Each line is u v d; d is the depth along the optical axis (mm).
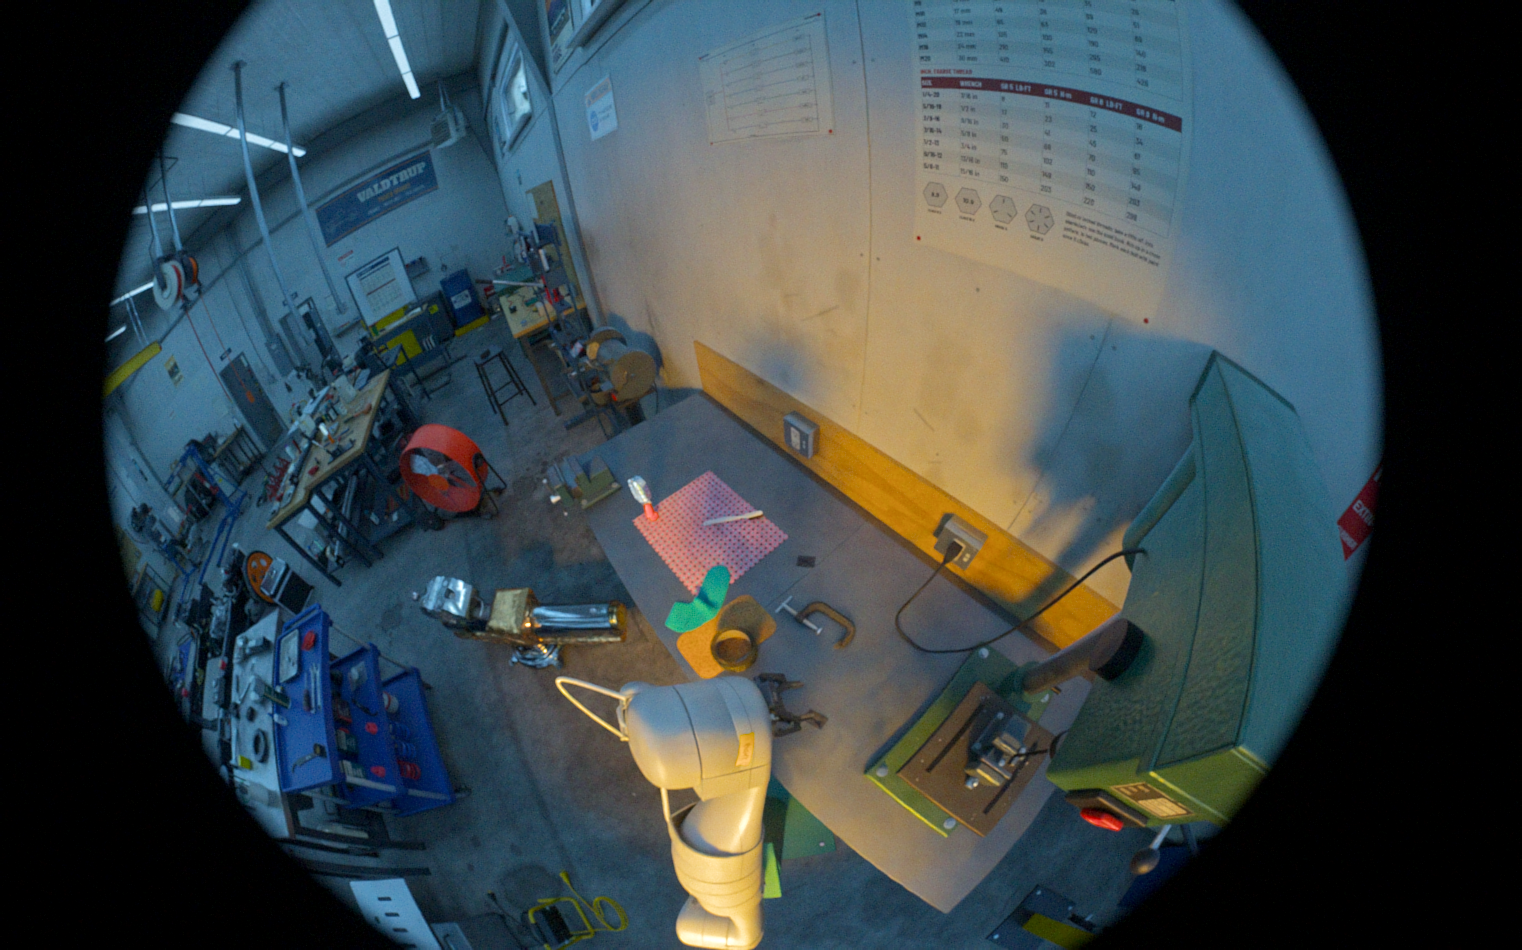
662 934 402
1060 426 504
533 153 2365
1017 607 702
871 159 564
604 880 610
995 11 239
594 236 1958
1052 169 334
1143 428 366
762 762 204
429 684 1236
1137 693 122
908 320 691
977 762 336
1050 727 460
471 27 2226
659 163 1092
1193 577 132
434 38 2016
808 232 782
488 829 693
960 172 452
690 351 1603
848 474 1071
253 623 971
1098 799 84
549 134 1854
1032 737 363
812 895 566
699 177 974
